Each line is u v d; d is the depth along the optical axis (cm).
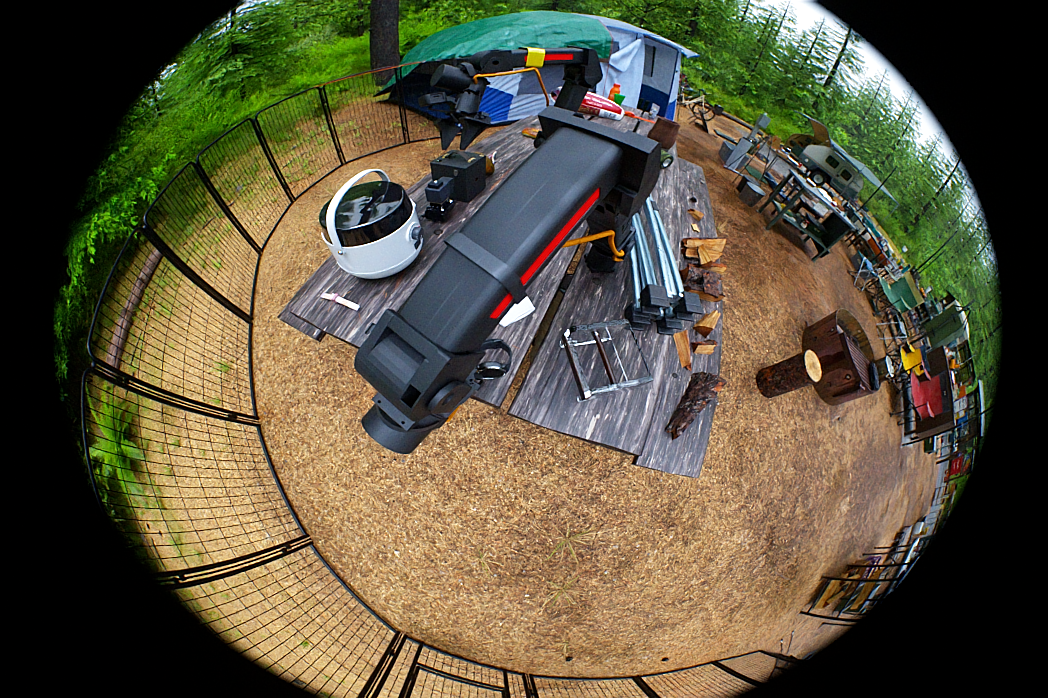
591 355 47.6
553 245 18.0
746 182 240.7
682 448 70.0
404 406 16.5
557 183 15.3
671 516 94.4
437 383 16.8
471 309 16.1
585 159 15.0
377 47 272.4
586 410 42.8
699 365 84.0
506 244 15.8
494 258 15.7
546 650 52.1
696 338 89.0
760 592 61.0
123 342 72.5
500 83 208.9
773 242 211.5
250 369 101.9
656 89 334.7
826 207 154.2
